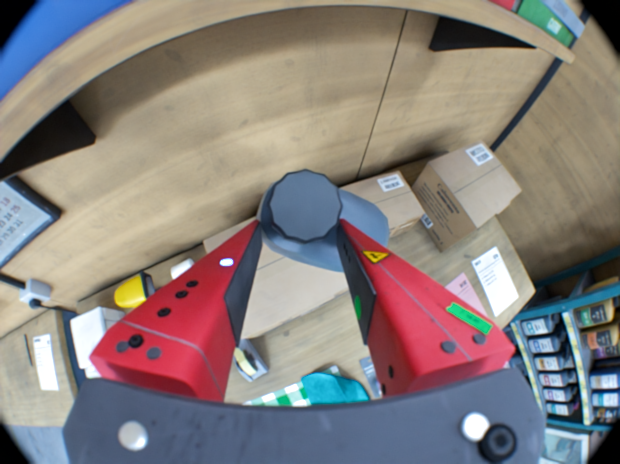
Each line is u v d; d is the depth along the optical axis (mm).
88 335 450
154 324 59
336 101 450
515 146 943
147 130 313
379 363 72
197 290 77
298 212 131
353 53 351
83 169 289
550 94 604
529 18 108
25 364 413
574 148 603
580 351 506
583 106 463
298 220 130
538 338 788
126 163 340
